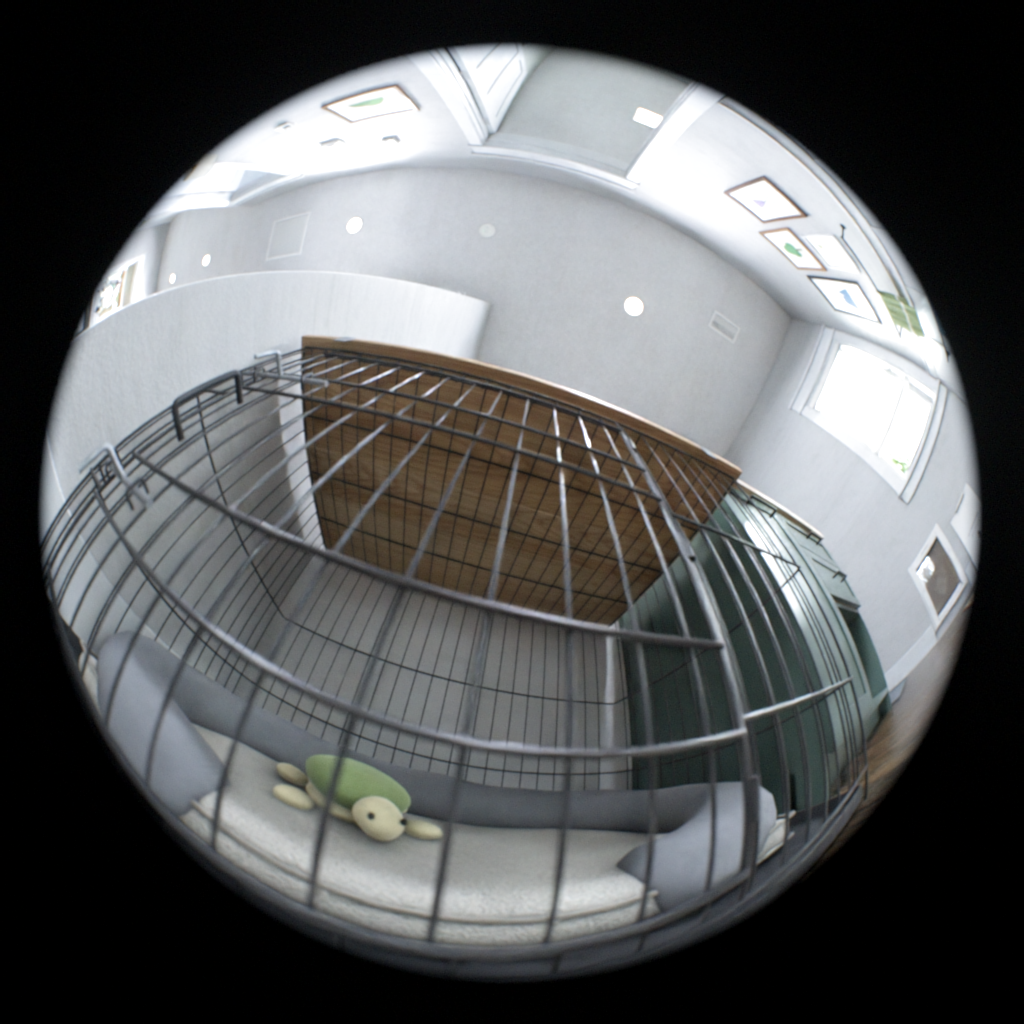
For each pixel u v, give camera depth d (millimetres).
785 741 209
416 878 71
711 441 2686
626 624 858
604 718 637
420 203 1507
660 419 2649
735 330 1898
